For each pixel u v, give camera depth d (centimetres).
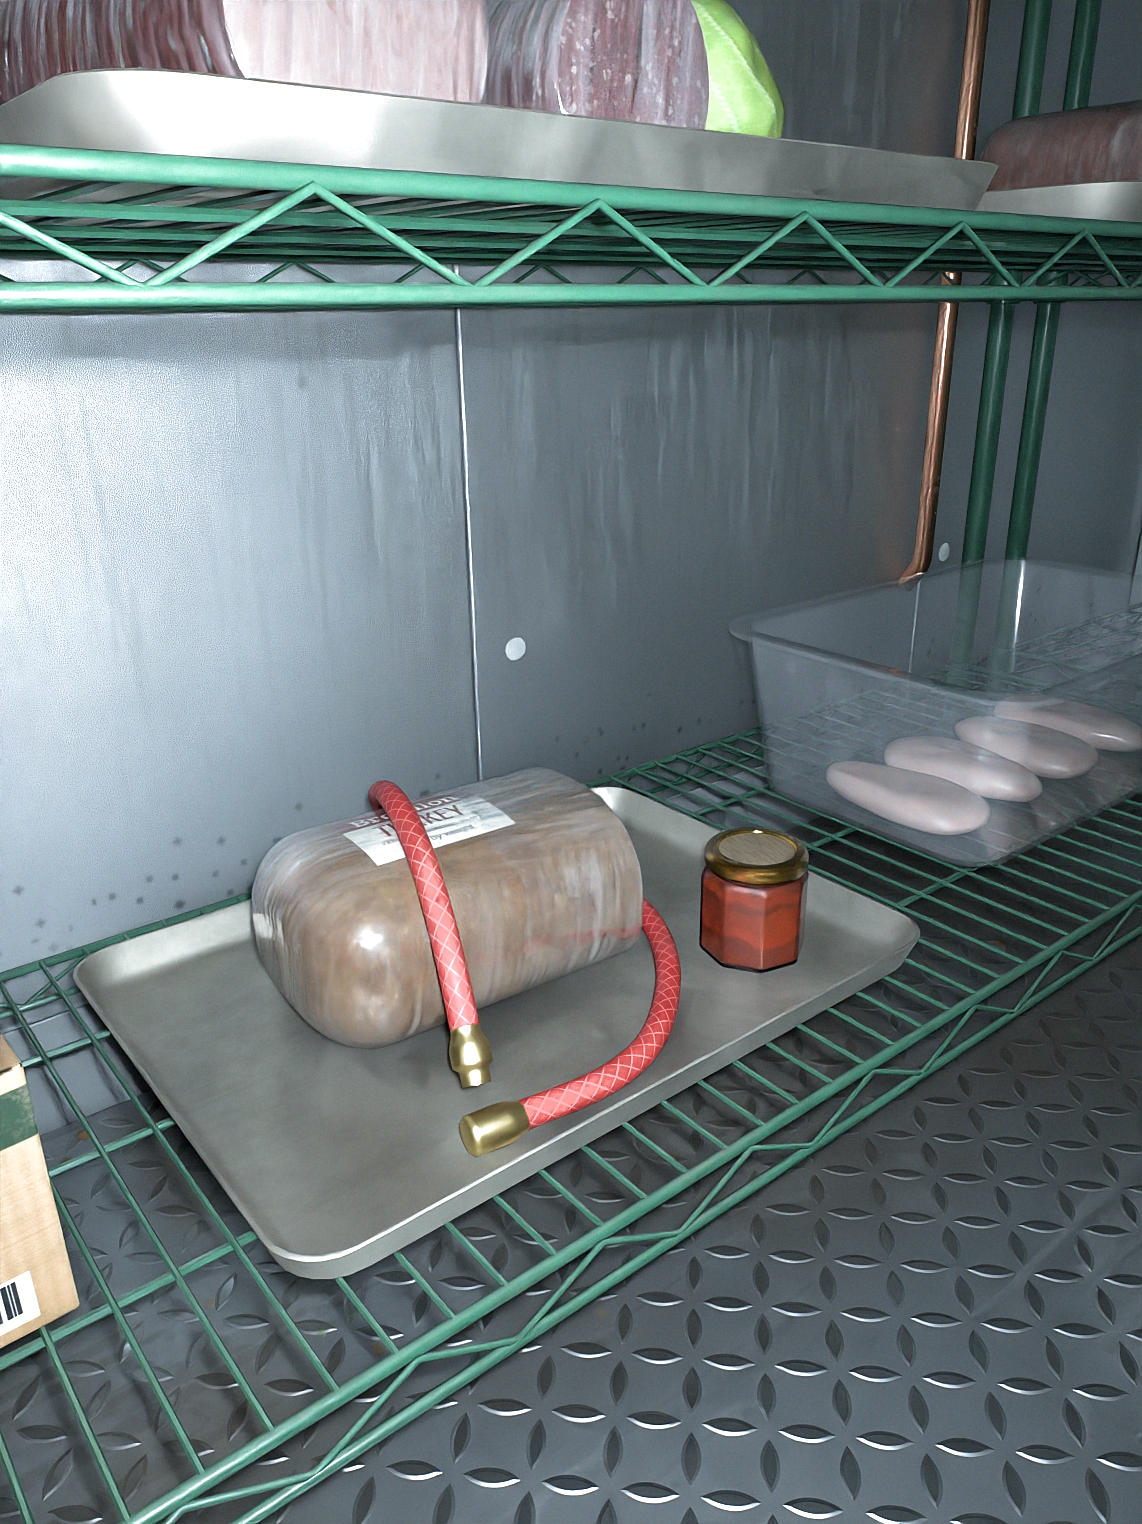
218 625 83.7
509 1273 73.4
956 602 144.3
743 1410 64.0
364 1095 62.4
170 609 81.1
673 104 46.1
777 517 118.6
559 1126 59.9
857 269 45.3
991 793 97.7
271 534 84.3
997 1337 68.4
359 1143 58.8
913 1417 63.5
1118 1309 70.1
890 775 96.9
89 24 41.0
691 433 107.6
